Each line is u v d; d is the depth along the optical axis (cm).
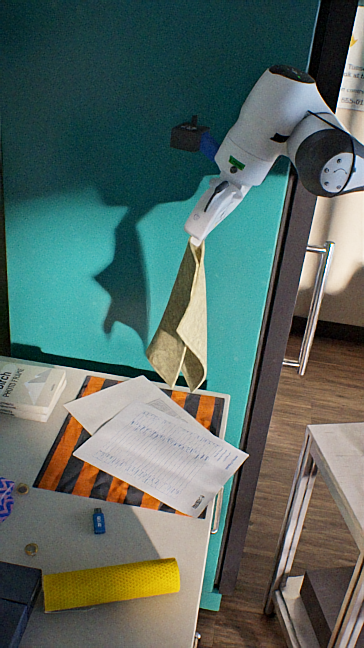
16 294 149.0
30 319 151.9
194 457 124.9
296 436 273.7
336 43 113.0
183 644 91.5
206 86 119.9
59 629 91.7
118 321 148.4
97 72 121.7
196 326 114.2
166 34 116.6
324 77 116.1
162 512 112.5
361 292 332.8
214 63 117.7
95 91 123.5
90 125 126.9
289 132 98.3
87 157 130.2
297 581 192.1
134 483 117.3
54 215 137.7
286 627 179.8
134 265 140.6
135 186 131.7
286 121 96.0
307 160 93.3
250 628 193.5
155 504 113.8
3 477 116.0
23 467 118.6
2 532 105.4
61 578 93.1
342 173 93.0
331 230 318.9
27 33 120.2
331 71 115.4
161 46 117.7
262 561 215.4
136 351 151.7
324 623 171.2
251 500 169.5
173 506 113.7
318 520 233.7
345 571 184.6
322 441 158.1
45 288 147.0
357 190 97.4
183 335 110.6
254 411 155.1
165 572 95.9
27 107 127.1
